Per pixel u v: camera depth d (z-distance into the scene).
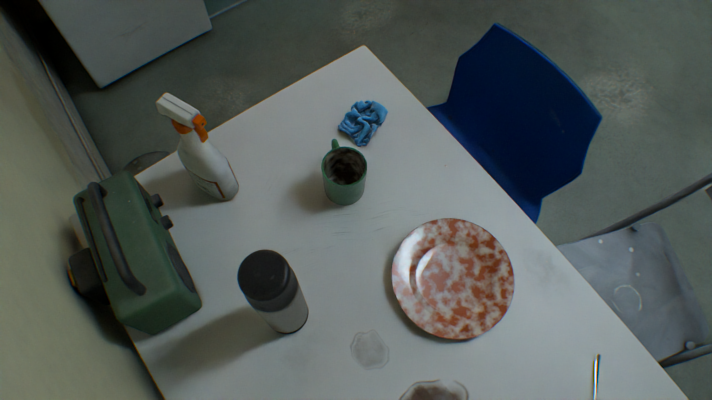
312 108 1.003
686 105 1.993
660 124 1.939
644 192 1.796
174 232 0.876
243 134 0.969
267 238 0.881
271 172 0.937
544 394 0.788
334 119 0.994
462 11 2.138
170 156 0.941
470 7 2.152
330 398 0.772
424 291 0.848
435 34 2.069
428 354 0.809
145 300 0.675
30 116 1.098
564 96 1.014
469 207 0.926
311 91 1.021
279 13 2.080
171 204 0.899
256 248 0.872
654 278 1.172
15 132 0.900
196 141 0.757
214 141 0.960
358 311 0.834
